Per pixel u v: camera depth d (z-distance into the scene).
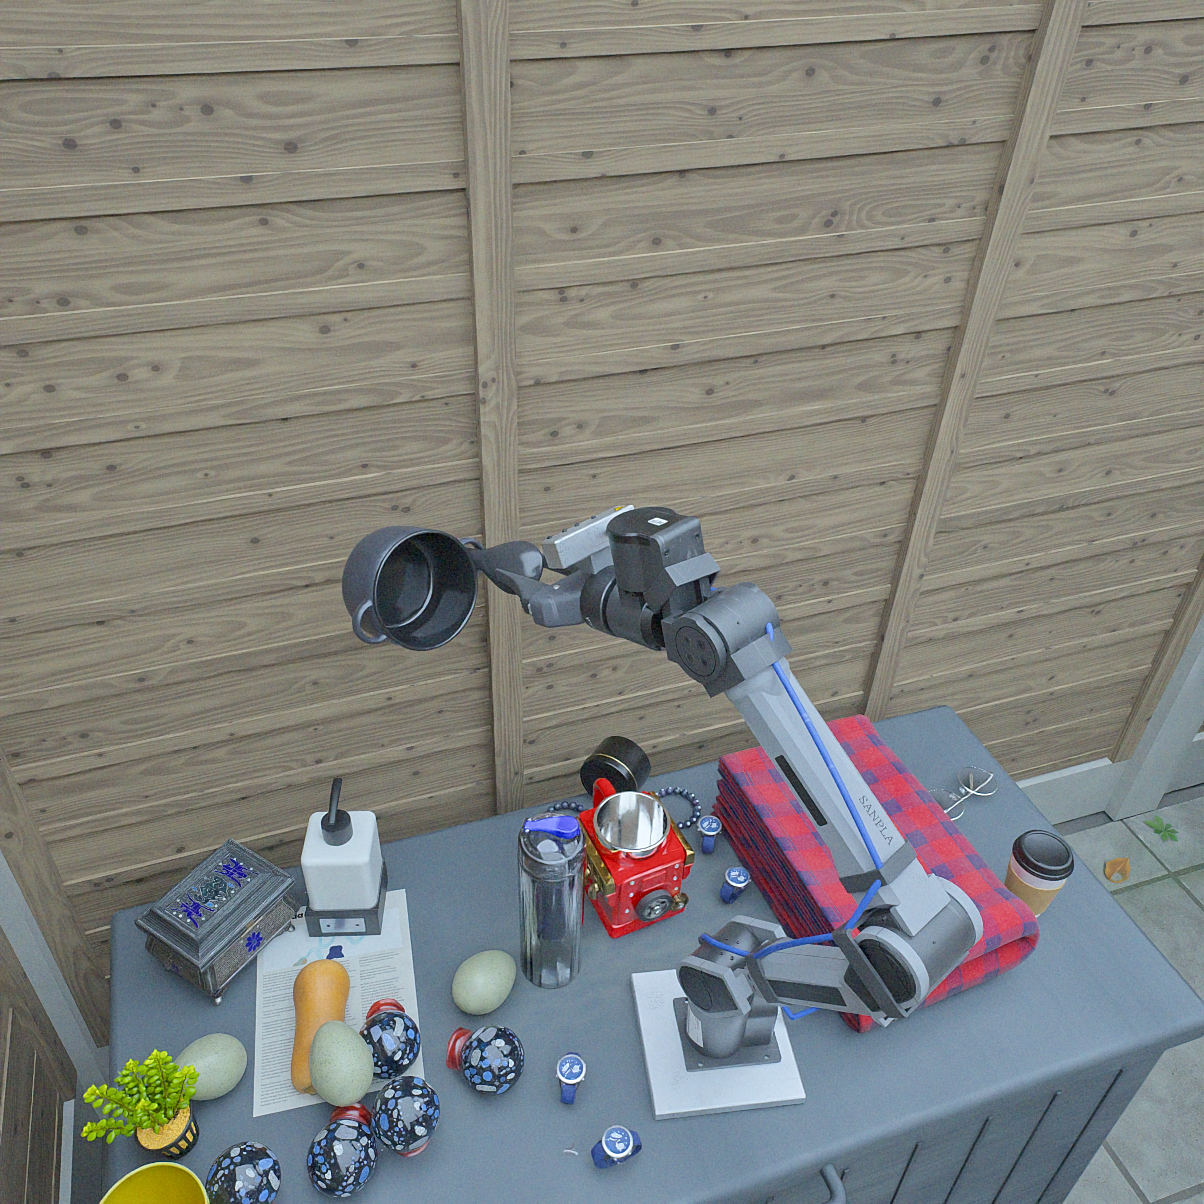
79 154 0.888
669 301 1.149
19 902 1.311
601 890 1.203
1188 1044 1.773
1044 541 1.605
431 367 1.103
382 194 0.985
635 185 1.060
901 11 1.047
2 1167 1.216
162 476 1.080
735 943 1.052
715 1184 1.039
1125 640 1.838
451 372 1.112
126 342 0.989
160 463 1.071
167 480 1.084
